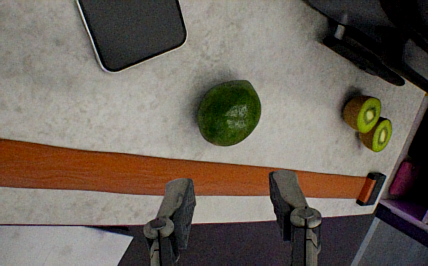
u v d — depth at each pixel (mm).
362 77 426
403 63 294
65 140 239
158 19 238
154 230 123
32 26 202
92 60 231
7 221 233
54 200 250
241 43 299
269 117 352
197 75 285
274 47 322
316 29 347
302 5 324
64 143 240
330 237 1773
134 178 276
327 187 458
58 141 237
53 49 214
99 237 462
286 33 325
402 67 297
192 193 161
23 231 395
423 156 1658
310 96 378
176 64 270
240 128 263
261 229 1375
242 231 1307
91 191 265
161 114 278
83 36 222
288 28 324
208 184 326
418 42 279
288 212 127
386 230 2266
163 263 106
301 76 358
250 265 1427
